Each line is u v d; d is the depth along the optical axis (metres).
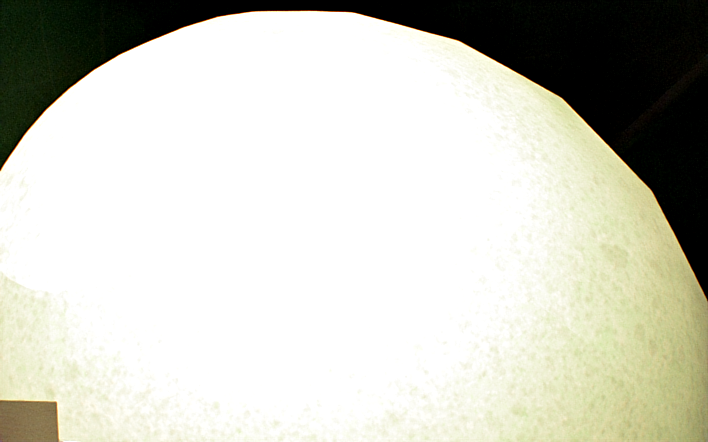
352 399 0.135
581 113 0.433
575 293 0.143
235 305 0.135
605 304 0.144
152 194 0.139
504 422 0.138
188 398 0.136
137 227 0.138
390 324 0.136
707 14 0.450
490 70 0.155
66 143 0.146
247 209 0.137
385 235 0.138
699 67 0.427
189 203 0.138
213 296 0.136
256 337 0.135
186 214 0.138
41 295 0.141
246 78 0.144
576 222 0.146
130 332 0.137
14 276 0.143
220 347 0.135
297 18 0.153
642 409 0.145
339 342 0.135
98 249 0.139
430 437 0.136
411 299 0.137
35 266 0.142
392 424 0.136
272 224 0.137
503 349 0.138
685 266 0.158
